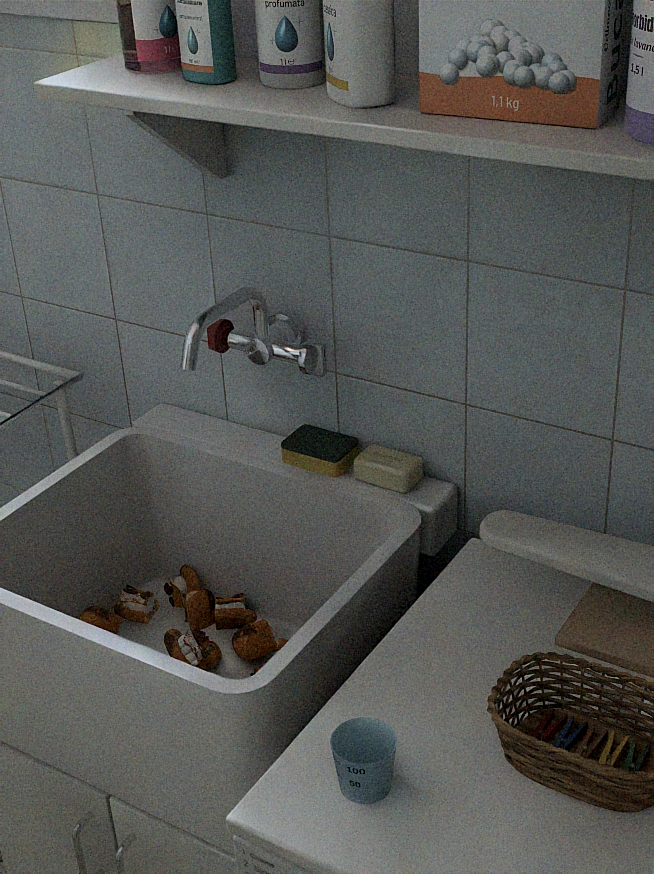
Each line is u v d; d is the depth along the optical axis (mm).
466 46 1209
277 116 1296
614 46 1182
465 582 1507
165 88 1407
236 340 1662
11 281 1969
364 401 1681
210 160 1589
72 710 1502
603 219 1369
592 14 1137
